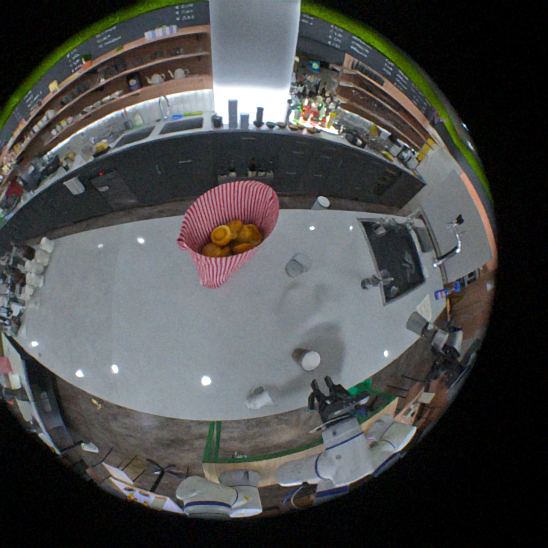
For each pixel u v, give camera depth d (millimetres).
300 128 1142
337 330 536
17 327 377
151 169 1455
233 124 1099
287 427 956
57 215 1656
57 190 1242
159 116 1308
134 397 423
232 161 1460
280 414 1048
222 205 505
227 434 954
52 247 677
